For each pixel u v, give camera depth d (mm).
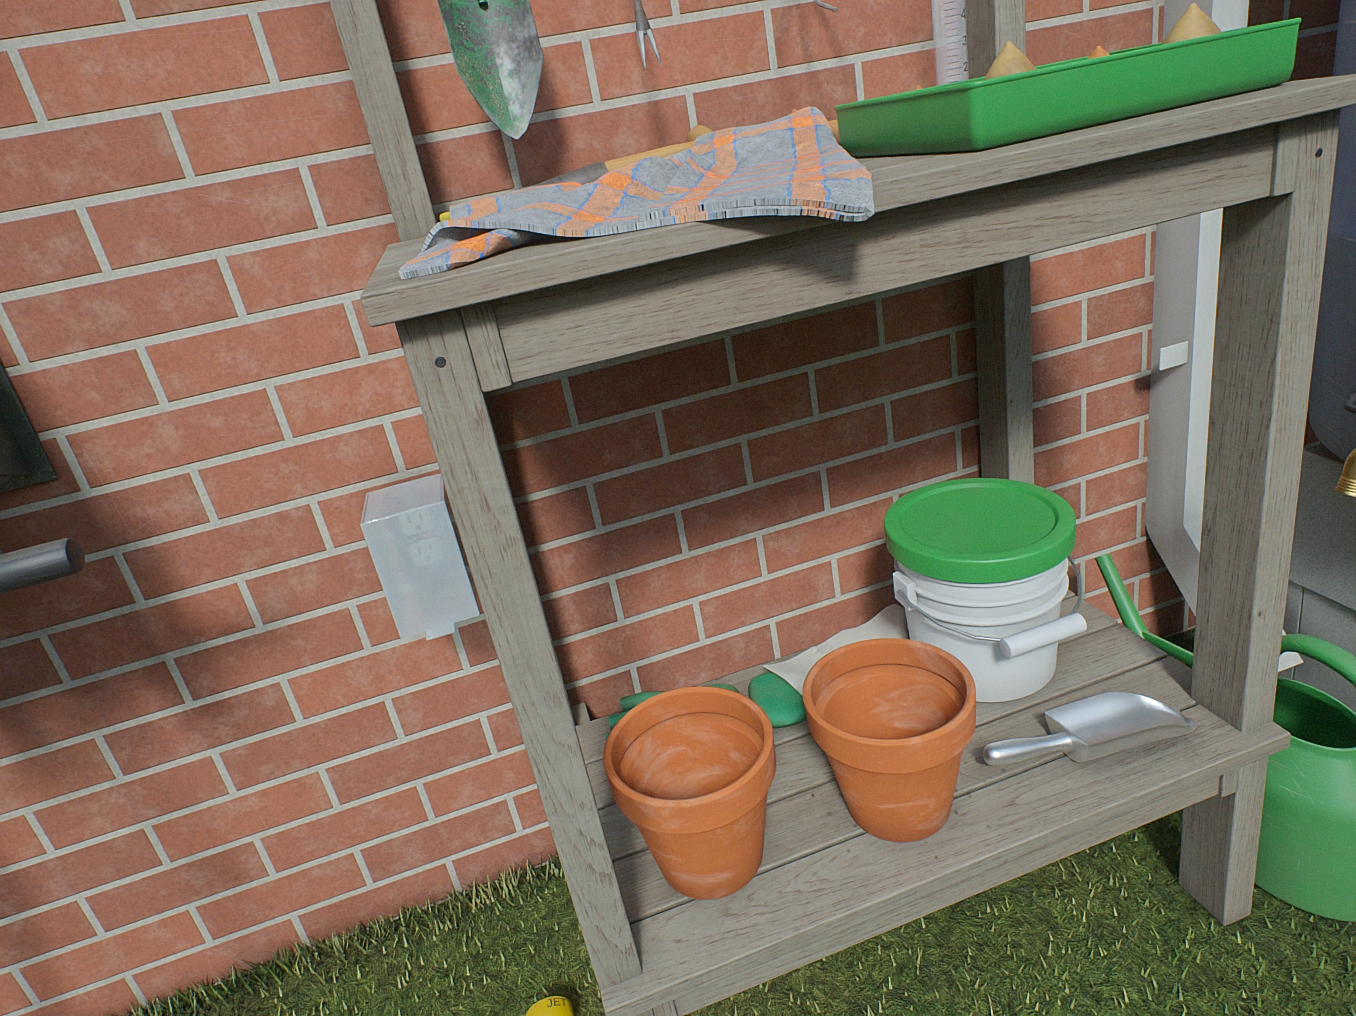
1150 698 889
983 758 854
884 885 739
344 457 923
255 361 867
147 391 848
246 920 1075
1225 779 839
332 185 834
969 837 769
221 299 840
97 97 759
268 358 869
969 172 531
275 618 959
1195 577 1217
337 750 1034
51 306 802
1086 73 573
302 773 1031
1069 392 1167
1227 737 822
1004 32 896
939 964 944
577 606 1062
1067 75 569
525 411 962
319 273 857
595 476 1012
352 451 923
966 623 879
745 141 765
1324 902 904
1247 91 627
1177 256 1098
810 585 1151
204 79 777
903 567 928
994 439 1101
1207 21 634
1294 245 646
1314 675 1157
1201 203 616
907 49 949
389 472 942
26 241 780
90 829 979
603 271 488
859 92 950
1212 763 797
